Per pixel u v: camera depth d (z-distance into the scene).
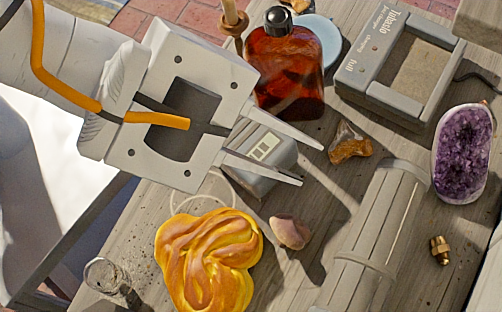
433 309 0.669
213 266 0.675
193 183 0.491
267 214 0.744
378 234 0.608
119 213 1.367
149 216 0.764
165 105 0.437
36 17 0.376
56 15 0.405
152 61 0.433
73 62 0.404
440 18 0.823
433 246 0.683
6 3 0.374
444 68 0.757
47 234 0.948
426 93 0.746
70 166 0.992
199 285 0.668
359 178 0.746
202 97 0.439
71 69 0.404
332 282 0.605
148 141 0.452
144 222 0.761
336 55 0.797
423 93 0.747
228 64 0.456
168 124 0.429
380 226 0.612
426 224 0.710
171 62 0.438
